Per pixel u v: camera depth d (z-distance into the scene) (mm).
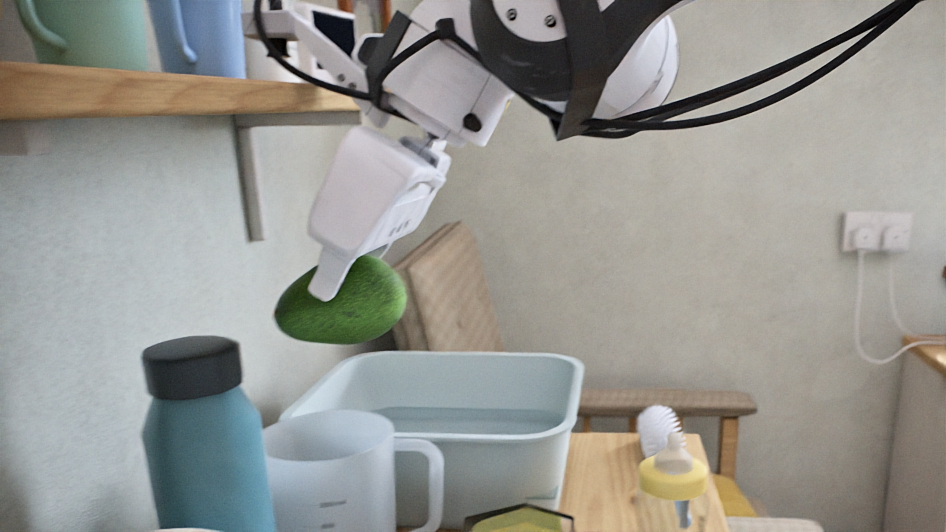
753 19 1721
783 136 1793
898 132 1776
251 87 484
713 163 1820
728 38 1736
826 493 2060
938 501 1719
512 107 1807
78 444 613
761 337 1940
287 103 541
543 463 813
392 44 547
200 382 549
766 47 1737
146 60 489
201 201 803
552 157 1836
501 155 1842
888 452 2014
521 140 1828
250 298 919
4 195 535
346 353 1277
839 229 1849
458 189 1872
